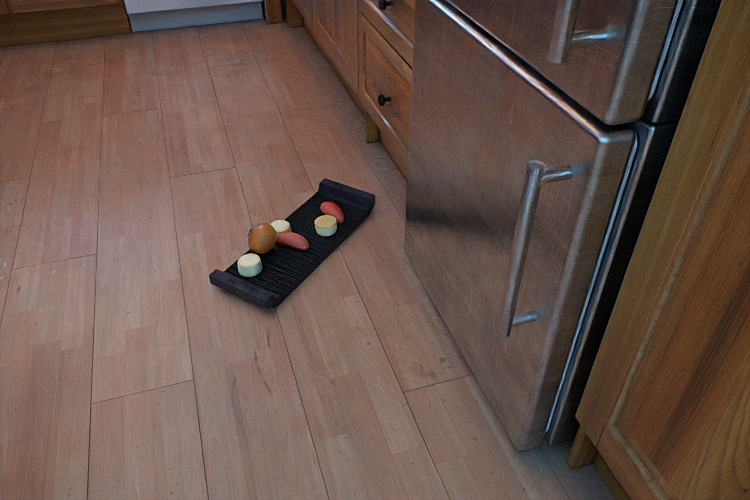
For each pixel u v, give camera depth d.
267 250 1.514
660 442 0.821
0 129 2.086
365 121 1.987
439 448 1.148
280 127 2.106
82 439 1.159
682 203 0.696
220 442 1.156
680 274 0.733
